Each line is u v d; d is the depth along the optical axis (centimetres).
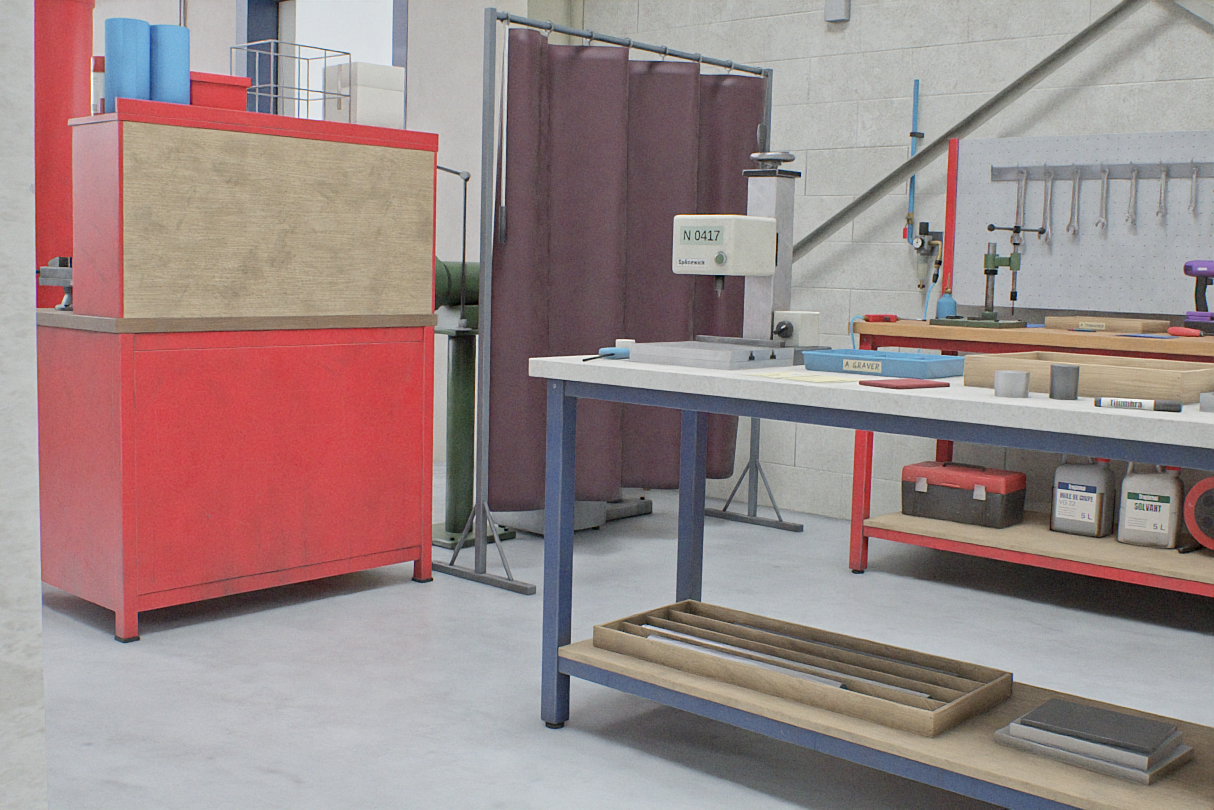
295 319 398.3
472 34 682.5
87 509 375.3
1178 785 228.2
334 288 408.2
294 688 331.5
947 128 534.8
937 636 394.7
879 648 296.0
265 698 323.2
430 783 273.4
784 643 302.2
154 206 361.1
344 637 377.9
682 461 339.8
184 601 378.8
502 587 439.3
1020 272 495.5
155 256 362.6
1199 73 467.3
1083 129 497.3
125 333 357.9
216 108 372.3
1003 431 228.9
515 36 434.0
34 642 51.4
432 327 438.6
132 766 276.9
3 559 50.2
